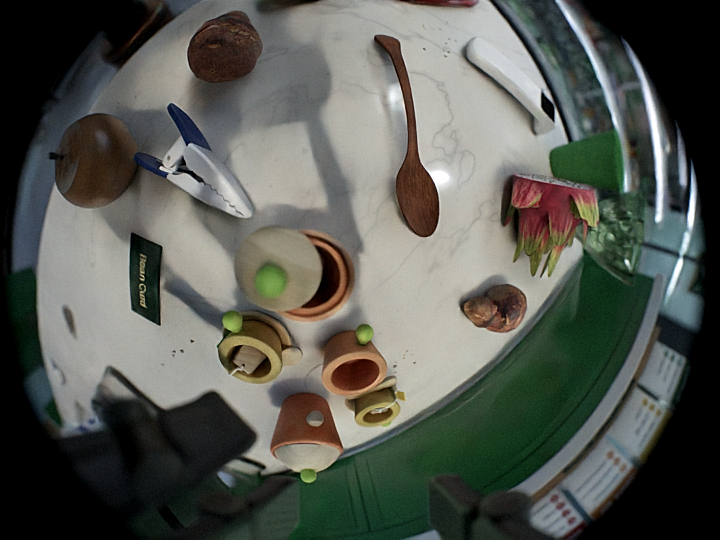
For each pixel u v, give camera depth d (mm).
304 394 183
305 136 124
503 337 237
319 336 173
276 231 92
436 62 116
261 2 66
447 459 177
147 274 121
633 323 96
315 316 116
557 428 116
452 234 169
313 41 96
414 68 117
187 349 152
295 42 94
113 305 119
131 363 140
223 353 119
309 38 94
